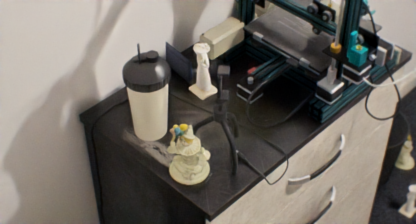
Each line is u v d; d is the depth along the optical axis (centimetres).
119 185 169.8
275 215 169.1
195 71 175.7
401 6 274.0
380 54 154.2
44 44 148.9
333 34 161.1
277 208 168.0
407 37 293.7
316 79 163.6
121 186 169.2
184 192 147.3
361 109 176.5
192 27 183.4
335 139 173.6
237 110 165.5
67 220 184.2
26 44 145.3
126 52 169.2
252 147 156.8
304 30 170.7
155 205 160.9
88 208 188.3
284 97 168.8
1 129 151.6
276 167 154.6
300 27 171.5
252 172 151.4
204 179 149.9
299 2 179.2
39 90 154.3
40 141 162.3
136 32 168.4
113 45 164.7
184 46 184.8
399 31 284.5
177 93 169.7
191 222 152.2
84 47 158.0
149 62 146.2
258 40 169.2
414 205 274.3
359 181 201.5
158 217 162.9
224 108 146.6
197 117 163.7
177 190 147.7
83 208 186.7
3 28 139.0
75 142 171.5
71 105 164.1
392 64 175.6
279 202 167.1
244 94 163.1
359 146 188.0
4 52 142.1
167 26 175.8
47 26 147.1
